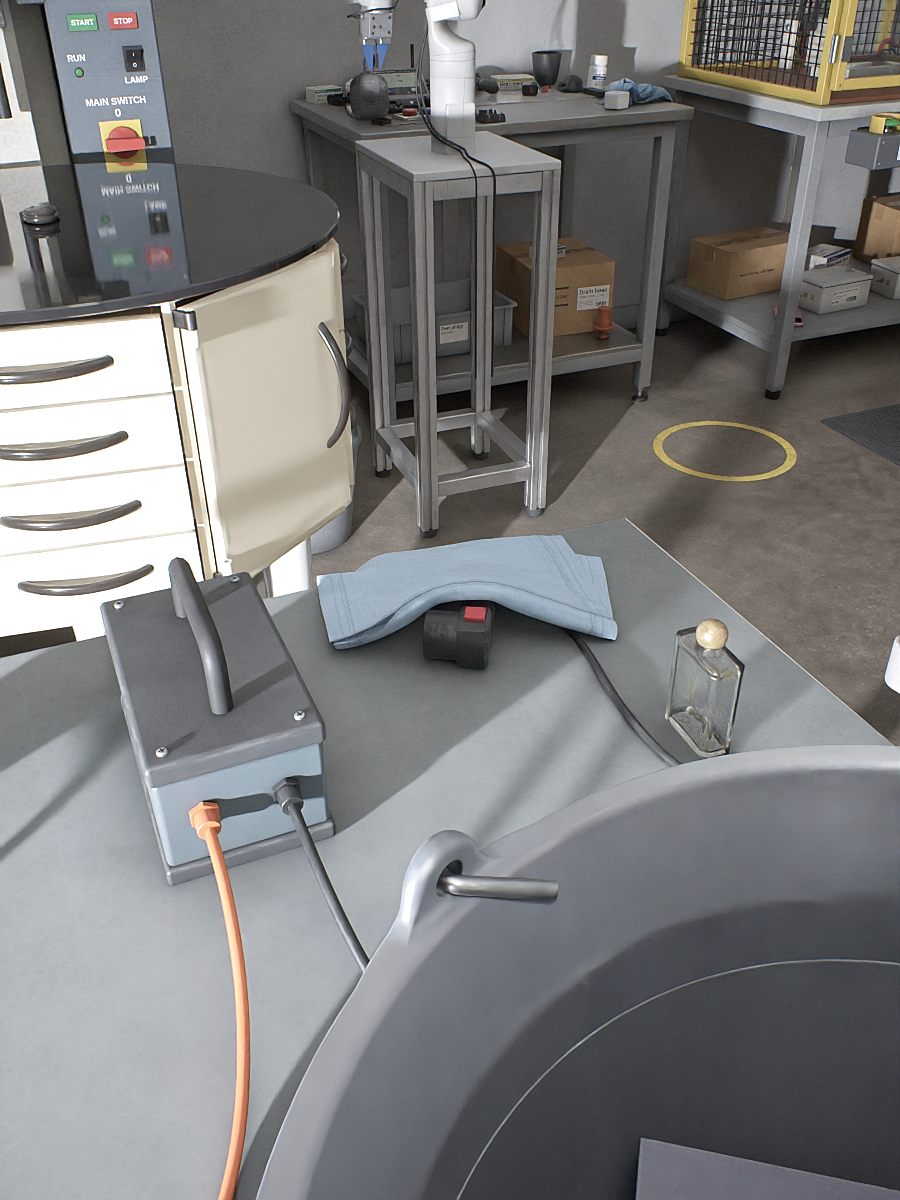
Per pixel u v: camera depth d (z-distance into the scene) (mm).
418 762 647
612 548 863
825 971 330
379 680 717
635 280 3592
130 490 1126
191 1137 449
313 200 1356
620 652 742
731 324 3225
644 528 2481
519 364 2895
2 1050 485
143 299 1024
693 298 3375
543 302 2244
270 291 1155
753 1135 365
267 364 1184
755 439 2894
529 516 2535
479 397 2696
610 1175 345
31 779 637
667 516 2529
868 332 3621
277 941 535
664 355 3449
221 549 1209
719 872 309
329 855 584
